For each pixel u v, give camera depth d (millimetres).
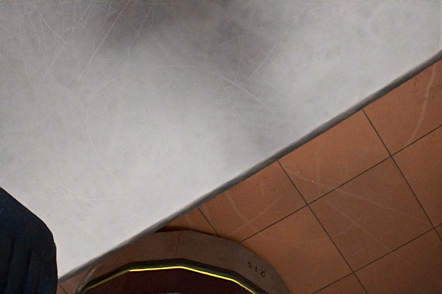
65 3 183
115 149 194
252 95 182
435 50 170
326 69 176
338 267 1175
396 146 1089
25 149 199
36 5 184
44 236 113
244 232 1184
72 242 206
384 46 172
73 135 195
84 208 202
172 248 1097
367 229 1143
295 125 182
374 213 1132
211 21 178
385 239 1143
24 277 104
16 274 102
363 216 1137
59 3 183
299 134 183
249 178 1150
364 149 1100
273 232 1175
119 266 1084
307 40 175
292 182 1139
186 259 1046
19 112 195
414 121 1071
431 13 167
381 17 170
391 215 1127
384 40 171
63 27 185
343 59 175
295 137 183
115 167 195
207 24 178
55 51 188
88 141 194
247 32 177
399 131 1080
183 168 192
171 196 195
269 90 181
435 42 169
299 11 173
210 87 183
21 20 187
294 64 177
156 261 1052
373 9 169
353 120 1088
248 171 190
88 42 185
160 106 187
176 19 179
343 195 1131
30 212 114
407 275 1158
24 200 204
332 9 171
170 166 192
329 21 172
